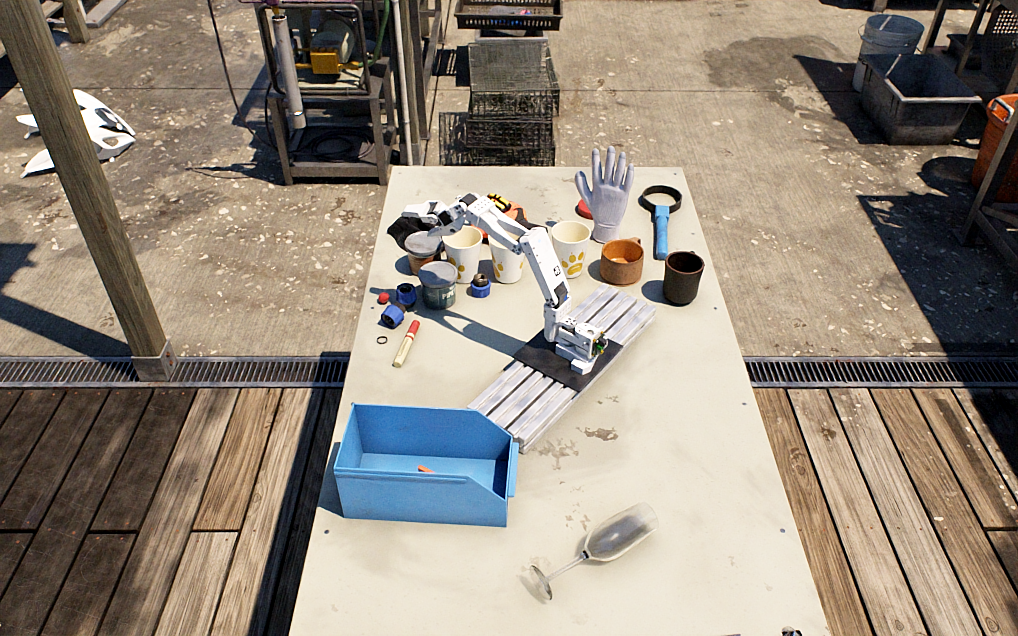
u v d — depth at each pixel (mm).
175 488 2435
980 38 4541
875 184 3821
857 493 2444
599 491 1380
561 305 1512
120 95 4469
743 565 1273
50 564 2234
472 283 1774
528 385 1515
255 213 3581
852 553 2284
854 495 2438
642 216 2031
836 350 2932
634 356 1638
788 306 3121
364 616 1201
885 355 2915
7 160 3915
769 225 3547
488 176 2173
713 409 1528
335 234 3463
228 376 2804
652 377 1592
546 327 1546
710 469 1419
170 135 4123
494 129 3917
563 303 1517
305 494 2422
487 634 1181
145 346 2682
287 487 2441
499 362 1621
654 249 1923
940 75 4235
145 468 2491
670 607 1217
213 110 4341
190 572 2219
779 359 2894
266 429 2617
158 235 3445
